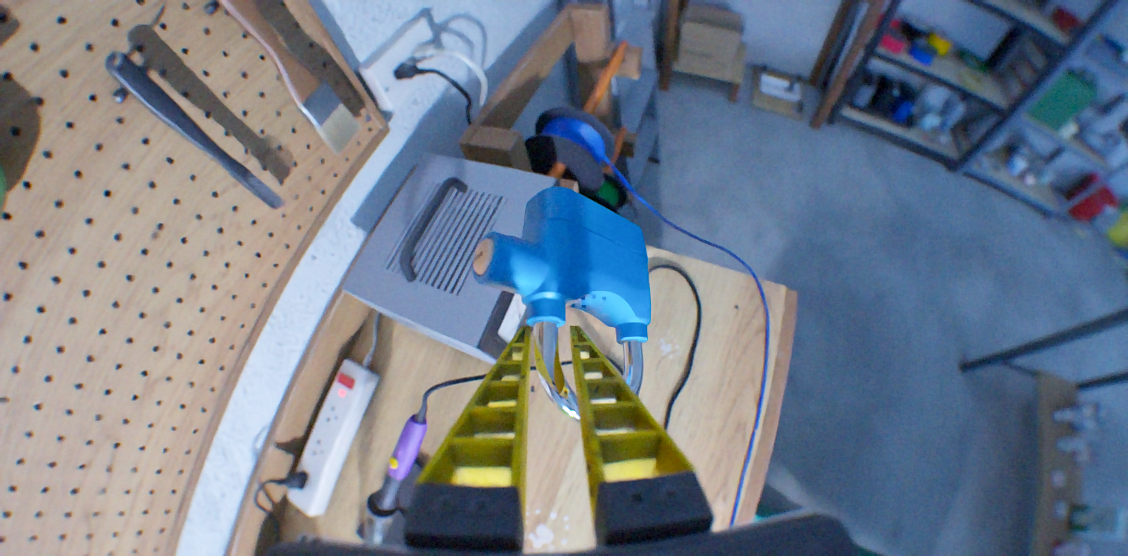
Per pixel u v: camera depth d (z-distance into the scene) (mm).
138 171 164
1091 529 486
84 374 143
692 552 50
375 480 385
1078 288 1089
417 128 487
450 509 61
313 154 320
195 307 235
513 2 582
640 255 178
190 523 248
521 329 148
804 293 1315
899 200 1445
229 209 249
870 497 966
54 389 121
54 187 109
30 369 104
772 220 1466
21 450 93
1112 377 611
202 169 214
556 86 893
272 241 303
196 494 258
